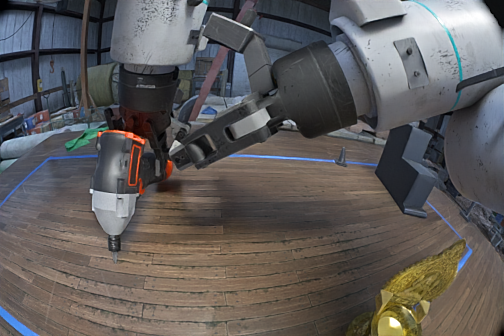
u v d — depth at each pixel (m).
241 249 0.255
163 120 0.210
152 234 0.252
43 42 1.871
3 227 0.140
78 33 3.178
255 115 0.099
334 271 0.230
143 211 0.289
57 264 0.156
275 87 0.139
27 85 1.934
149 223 0.269
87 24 1.467
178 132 0.221
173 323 0.151
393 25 0.058
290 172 0.472
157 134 0.226
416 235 0.296
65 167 0.362
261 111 0.112
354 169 0.552
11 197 0.208
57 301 0.115
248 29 0.109
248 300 0.189
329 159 0.590
